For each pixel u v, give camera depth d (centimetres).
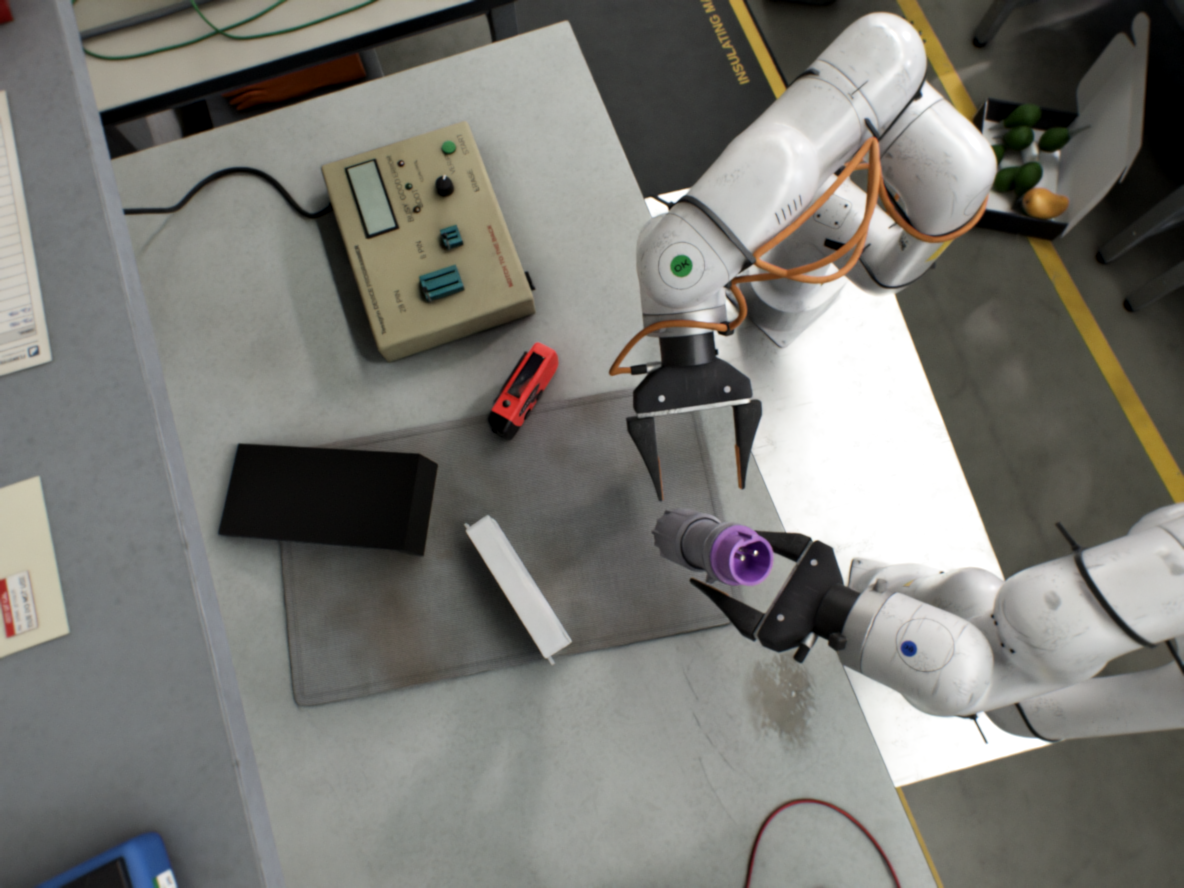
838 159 64.6
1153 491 184.9
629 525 92.8
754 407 73.2
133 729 44.4
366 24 110.9
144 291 101.0
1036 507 184.1
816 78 62.8
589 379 97.8
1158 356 193.1
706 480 94.1
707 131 208.7
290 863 84.5
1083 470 186.2
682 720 87.8
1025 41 215.7
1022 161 202.8
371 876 84.1
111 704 44.8
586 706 88.3
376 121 107.0
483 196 98.3
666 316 68.1
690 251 61.6
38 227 52.2
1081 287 197.7
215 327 99.7
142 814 43.3
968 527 107.5
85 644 45.6
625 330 99.4
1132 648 58.1
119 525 47.3
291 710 88.3
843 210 88.2
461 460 94.8
